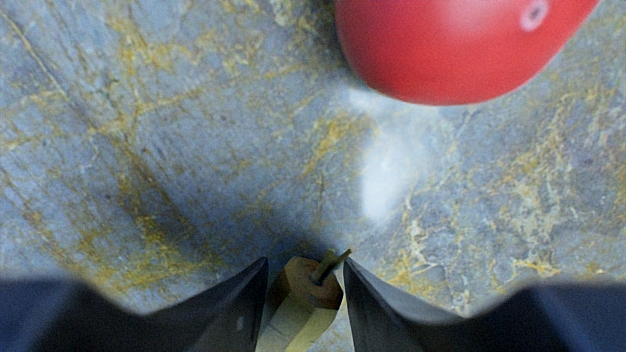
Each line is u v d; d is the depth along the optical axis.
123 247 0.143
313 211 0.137
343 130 0.124
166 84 0.118
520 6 0.053
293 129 0.124
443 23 0.055
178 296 0.153
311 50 0.114
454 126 0.124
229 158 0.128
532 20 0.054
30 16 0.110
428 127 0.124
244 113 0.122
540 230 0.140
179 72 0.117
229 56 0.115
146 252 0.144
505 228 0.139
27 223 0.139
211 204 0.135
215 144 0.126
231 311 0.079
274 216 0.137
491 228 0.139
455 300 0.153
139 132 0.125
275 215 0.137
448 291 0.151
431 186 0.132
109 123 0.123
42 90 0.119
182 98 0.120
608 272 0.147
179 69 0.116
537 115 0.122
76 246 0.143
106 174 0.131
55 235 0.141
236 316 0.084
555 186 0.132
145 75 0.117
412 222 0.138
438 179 0.131
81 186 0.133
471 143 0.126
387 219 0.138
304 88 0.119
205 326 0.062
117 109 0.121
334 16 0.110
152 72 0.117
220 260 0.145
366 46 0.067
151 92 0.119
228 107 0.121
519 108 0.121
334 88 0.119
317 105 0.121
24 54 0.115
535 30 0.056
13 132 0.125
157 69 0.116
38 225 0.139
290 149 0.127
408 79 0.066
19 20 0.111
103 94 0.120
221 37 0.113
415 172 0.130
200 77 0.117
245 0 0.108
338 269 0.147
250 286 0.100
